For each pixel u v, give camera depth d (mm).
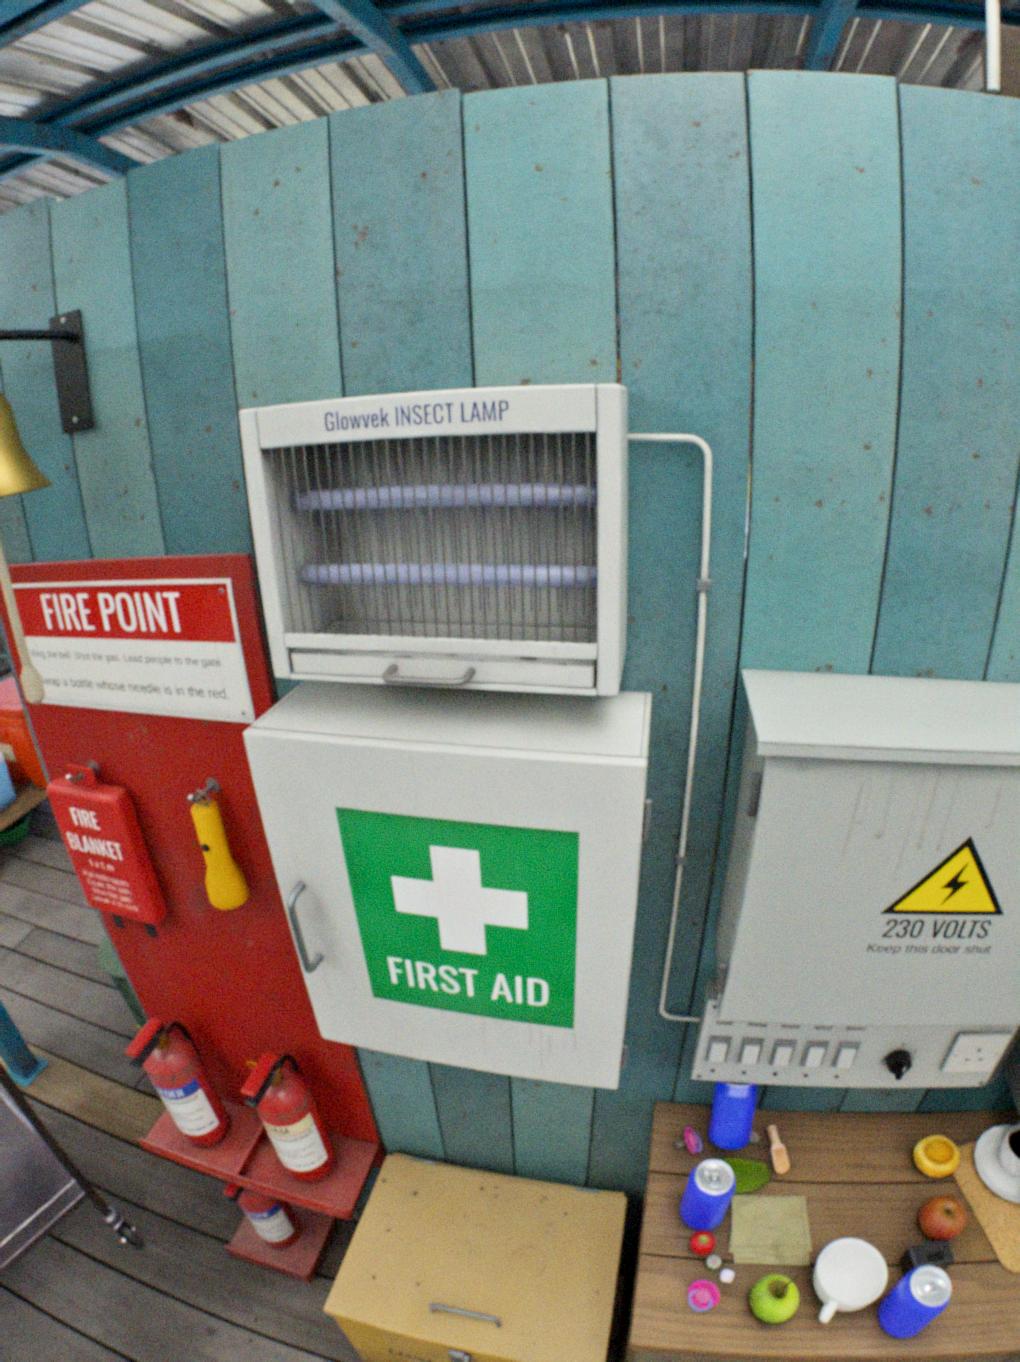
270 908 1038
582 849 671
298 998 1119
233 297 698
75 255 713
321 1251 1425
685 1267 763
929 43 1210
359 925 785
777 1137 927
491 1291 974
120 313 732
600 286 618
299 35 1269
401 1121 1235
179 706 917
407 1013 833
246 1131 1288
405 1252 1047
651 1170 918
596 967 729
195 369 742
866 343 579
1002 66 444
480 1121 1172
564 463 646
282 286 682
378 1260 1030
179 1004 1233
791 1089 972
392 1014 841
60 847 3170
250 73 1477
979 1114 903
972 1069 815
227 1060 1277
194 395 755
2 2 639
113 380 769
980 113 459
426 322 668
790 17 1226
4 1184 1277
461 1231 1089
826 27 1112
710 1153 933
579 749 653
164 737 952
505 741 675
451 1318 927
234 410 752
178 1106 1171
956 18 1044
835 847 619
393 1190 1172
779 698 657
